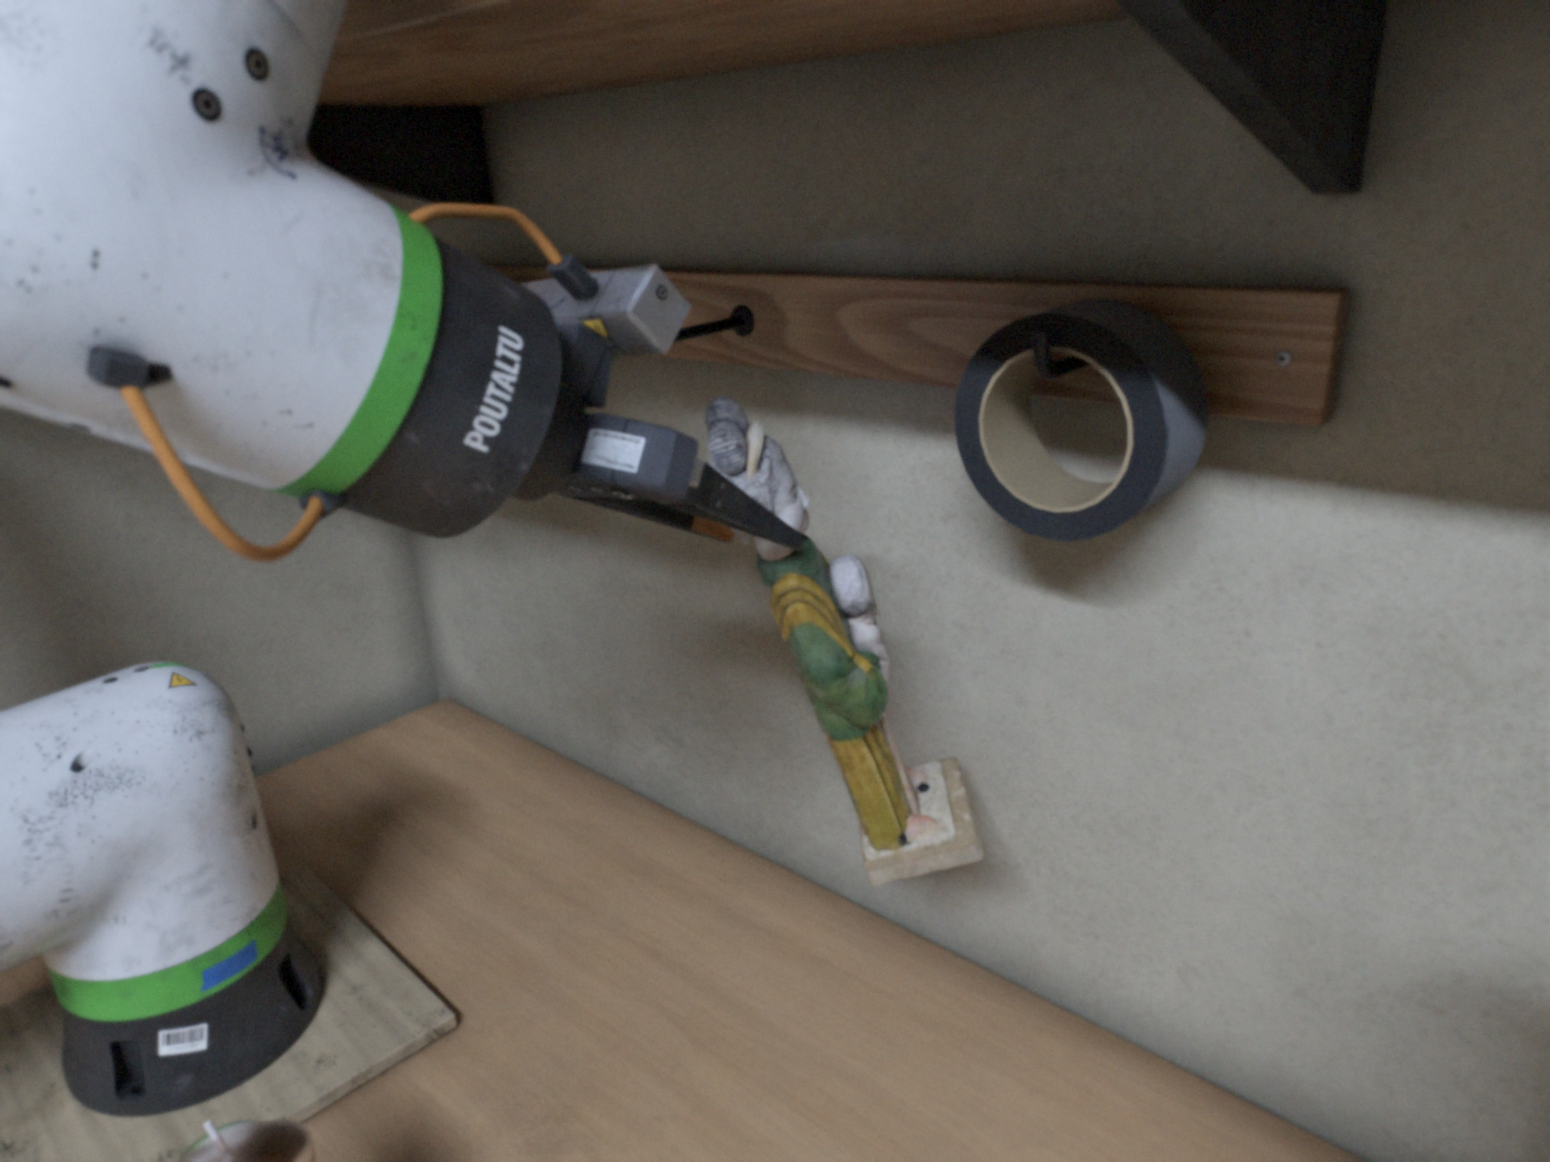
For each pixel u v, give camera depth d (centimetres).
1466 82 42.5
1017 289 56.3
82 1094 65.0
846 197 64.0
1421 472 47.7
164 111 26.8
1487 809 50.0
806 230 66.7
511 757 105.7
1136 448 47.8
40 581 89.5
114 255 26.4
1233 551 54.5
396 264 32.2
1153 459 47.4
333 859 90.8
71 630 92.0
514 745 108.0
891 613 71.4
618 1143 62.6
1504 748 48.8
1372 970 56.1
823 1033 69.9
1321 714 53.9
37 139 25.2
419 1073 68.3
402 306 32.1
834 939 78.4
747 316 69.4
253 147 29.1
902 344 62.2
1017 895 71.3
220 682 102.5
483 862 89.4
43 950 58.9
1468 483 46.6
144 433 27.5
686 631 86.9
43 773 57.0
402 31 43.2
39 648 90.5
